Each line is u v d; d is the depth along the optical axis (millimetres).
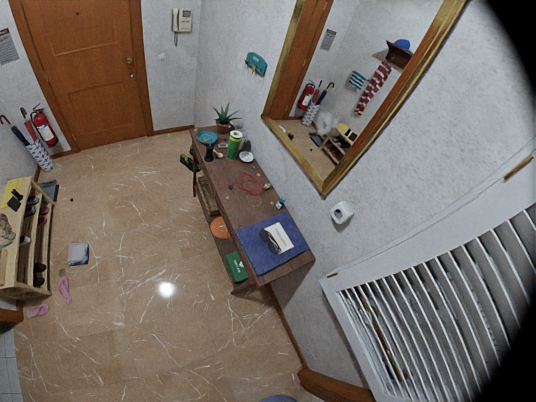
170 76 1819
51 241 1378
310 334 995
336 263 736
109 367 940
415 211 398
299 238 867
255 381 1030
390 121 414
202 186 1721
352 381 653
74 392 758
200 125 2209
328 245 768
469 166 245
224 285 1446
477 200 183
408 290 335
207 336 1199
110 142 2167
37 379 718
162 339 1139
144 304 1265
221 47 1213
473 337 162
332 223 725
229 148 1071
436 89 272
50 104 1428
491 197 158
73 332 1017
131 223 1634
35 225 1194
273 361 1127
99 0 966
